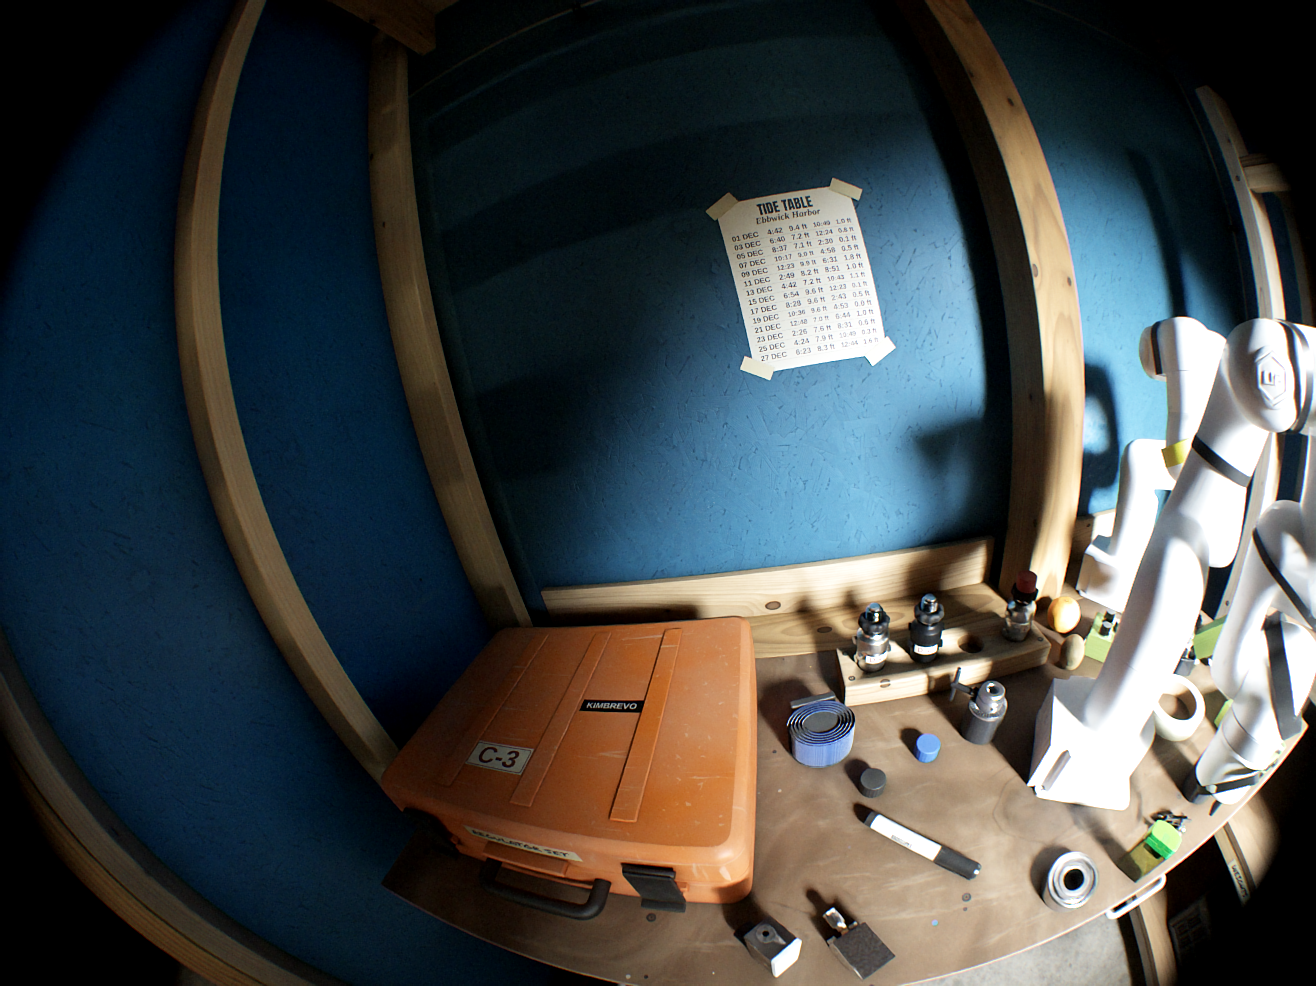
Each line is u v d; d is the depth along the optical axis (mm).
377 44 352
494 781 316
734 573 717
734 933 225
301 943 174
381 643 523
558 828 263
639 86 449
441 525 704
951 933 161
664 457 680
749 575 702
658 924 255
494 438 731
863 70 363
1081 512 538
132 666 151
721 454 659
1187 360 174
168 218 156
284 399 398
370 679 485
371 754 382
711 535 713
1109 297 385
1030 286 350
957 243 452
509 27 405
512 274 612
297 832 275
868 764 378
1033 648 390
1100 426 475
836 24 327
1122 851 119
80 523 112
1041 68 226
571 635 547
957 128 366
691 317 590
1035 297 348
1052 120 281
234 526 285
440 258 622
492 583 741
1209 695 159
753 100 432
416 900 269
